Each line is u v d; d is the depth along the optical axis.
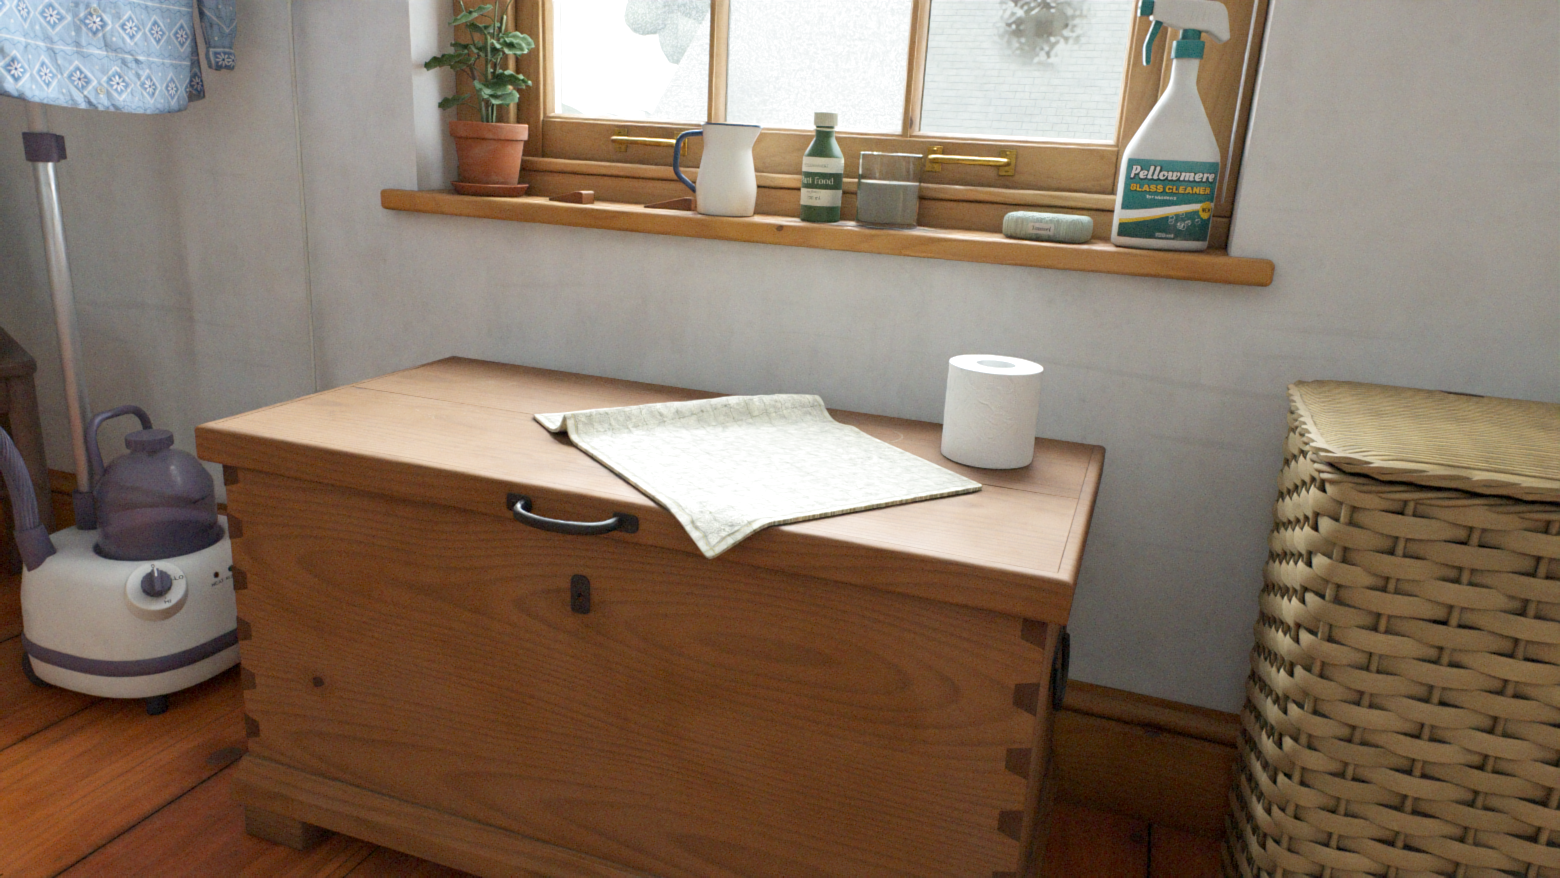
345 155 1.576
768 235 1.348
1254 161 1.167
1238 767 1.158
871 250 1.307
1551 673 0.824
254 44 1.584
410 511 1.070
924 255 1.286
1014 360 1.155
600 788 1.070
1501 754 0.849
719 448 1.118
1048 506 1.008
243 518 1.151
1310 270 1.174
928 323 1.334
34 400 1.559
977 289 1.303
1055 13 1.327
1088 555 1.334
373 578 1.108
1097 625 1.352
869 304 1.354
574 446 1.116
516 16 1.546
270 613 1.171
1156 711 1.340
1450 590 0.830
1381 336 1.166
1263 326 1.203
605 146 1.547
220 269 1.710
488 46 1.464
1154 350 1.249
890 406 1.377
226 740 1.443
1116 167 1.318
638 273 1.457
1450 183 1.112
